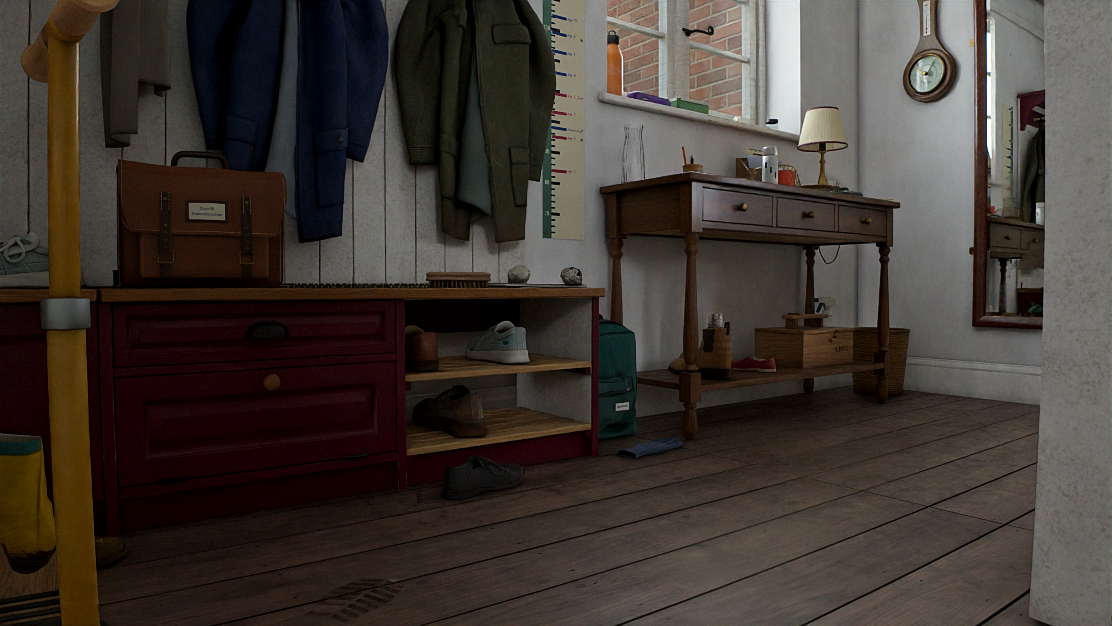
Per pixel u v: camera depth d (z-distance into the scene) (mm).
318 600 1041
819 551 1238
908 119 3173
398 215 2003
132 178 1310
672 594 1068
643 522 1404
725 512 1463
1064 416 906
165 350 1333
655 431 2298
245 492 1443
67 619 611
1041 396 932
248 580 1107
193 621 962
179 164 1668
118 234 1387
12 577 948
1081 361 887
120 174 1298
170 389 1333
